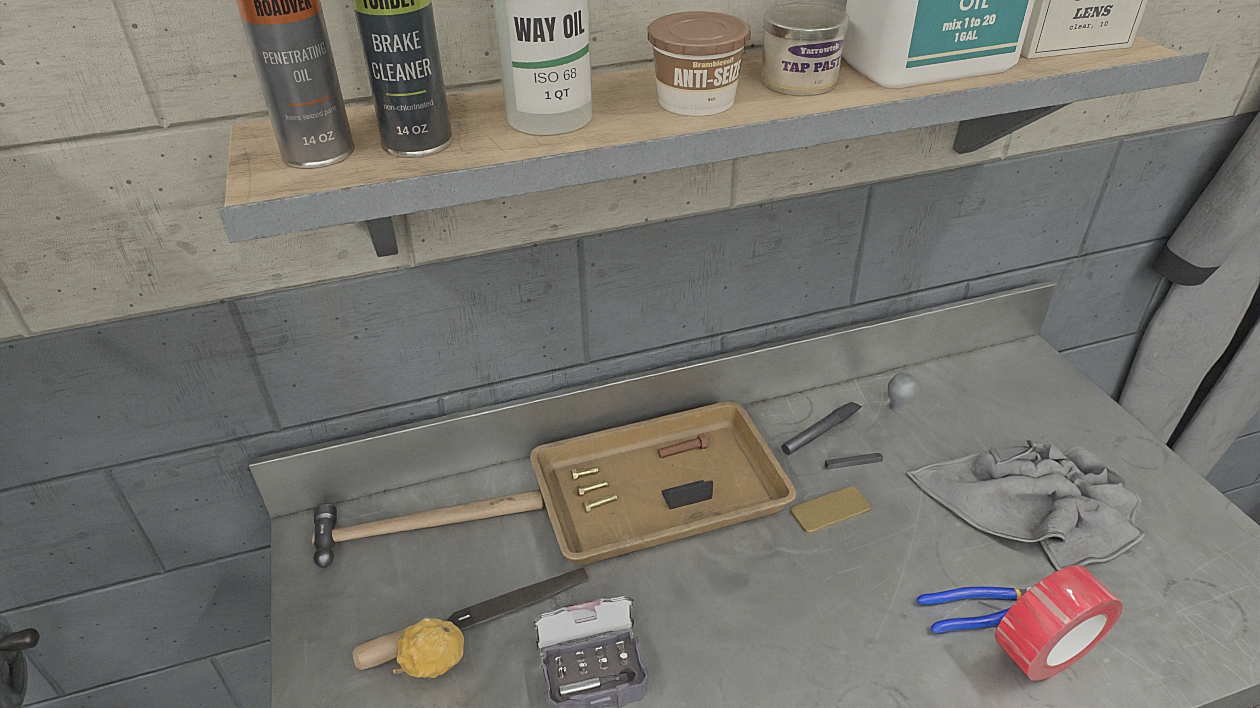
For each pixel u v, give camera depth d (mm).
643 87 901
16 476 1012
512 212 1006
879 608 1007
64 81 784
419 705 923
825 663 953
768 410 1275
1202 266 1349
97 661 1231
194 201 885
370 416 1120
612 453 1205
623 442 1208
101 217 865
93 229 870
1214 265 1356
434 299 1044
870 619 995
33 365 936
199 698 1347
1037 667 895
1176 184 1337
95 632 1197
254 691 1378
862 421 1253
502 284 1062
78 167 831
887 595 1020
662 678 942
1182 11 1137
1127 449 1199
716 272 1156
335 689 939
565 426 1196
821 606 1010
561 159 757
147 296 930
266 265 951
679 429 1228
